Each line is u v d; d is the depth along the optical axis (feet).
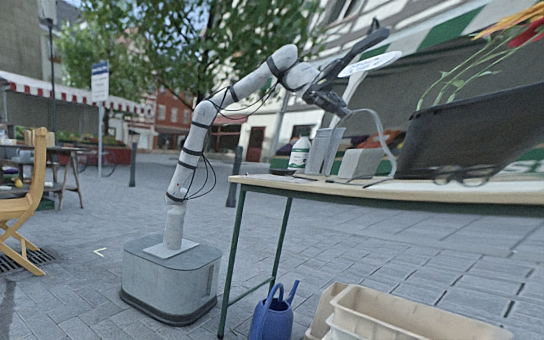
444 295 6.637
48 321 4.471
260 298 5.579
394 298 3.473
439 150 3.537
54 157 27.170
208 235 9.446
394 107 23.669
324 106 3.385
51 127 38.949
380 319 3.565
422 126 3.605
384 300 3.519
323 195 3.053
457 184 3.024
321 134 4.292
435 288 6.878
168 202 4.806
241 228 10.561
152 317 4.696
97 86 20.915
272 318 3.811
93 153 34.685
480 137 3.435
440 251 9.433
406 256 8.695
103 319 4.607
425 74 23.027
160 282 4.464
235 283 6.135
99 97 20.918
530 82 21.546
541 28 3.688
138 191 17.920
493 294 6.973
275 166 21.490
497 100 3.363
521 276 8.082
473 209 2.565
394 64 22.970
